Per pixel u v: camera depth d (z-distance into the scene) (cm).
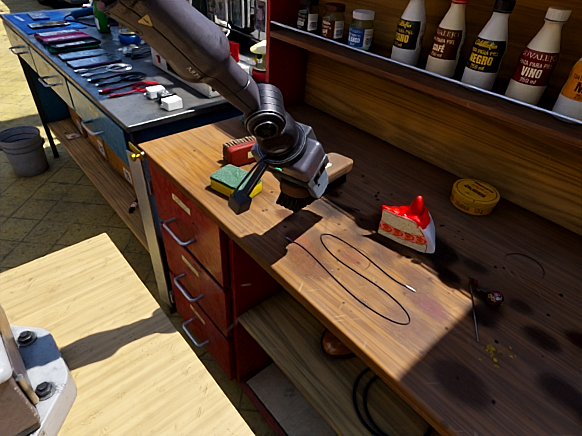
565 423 47.3
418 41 79.5
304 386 83.0
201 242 89.6
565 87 62.3
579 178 73.2
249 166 91.1
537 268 68.7
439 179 90.8
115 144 113.3
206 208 77.9
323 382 83.9
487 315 59.8
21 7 545.5
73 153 197.2
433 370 52.0
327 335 89.4
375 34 94.9
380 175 90.8
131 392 55.0
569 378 52.1
